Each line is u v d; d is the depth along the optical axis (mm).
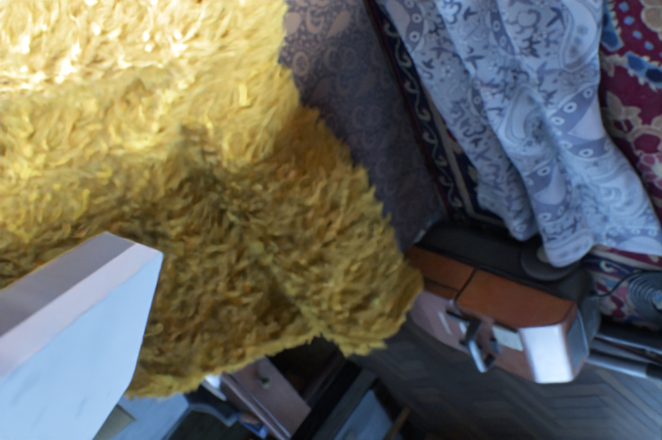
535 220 1334
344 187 1126
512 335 1318
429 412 3068
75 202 1045
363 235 1250
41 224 1028
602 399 1864
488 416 2593
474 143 1186
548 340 1316
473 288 1394
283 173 1066
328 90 1137
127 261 74
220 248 1187
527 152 1125
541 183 1151
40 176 953
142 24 736
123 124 923
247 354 1347
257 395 1825
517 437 2575
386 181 1323
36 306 59
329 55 1116
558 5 910
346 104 1179
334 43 1117
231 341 1313
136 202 1063
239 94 951
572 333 1328
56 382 59
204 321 1272
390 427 3362
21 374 51
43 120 916
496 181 1236
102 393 76
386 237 1299
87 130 929
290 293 1305
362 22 1152
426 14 1082
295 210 1088
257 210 1098
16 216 996
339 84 1153
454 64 1113
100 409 78
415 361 2624
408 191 1387
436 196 1468
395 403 3304
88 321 62
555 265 1278
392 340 2599
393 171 1331
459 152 1382
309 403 3593
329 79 1132
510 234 1500
